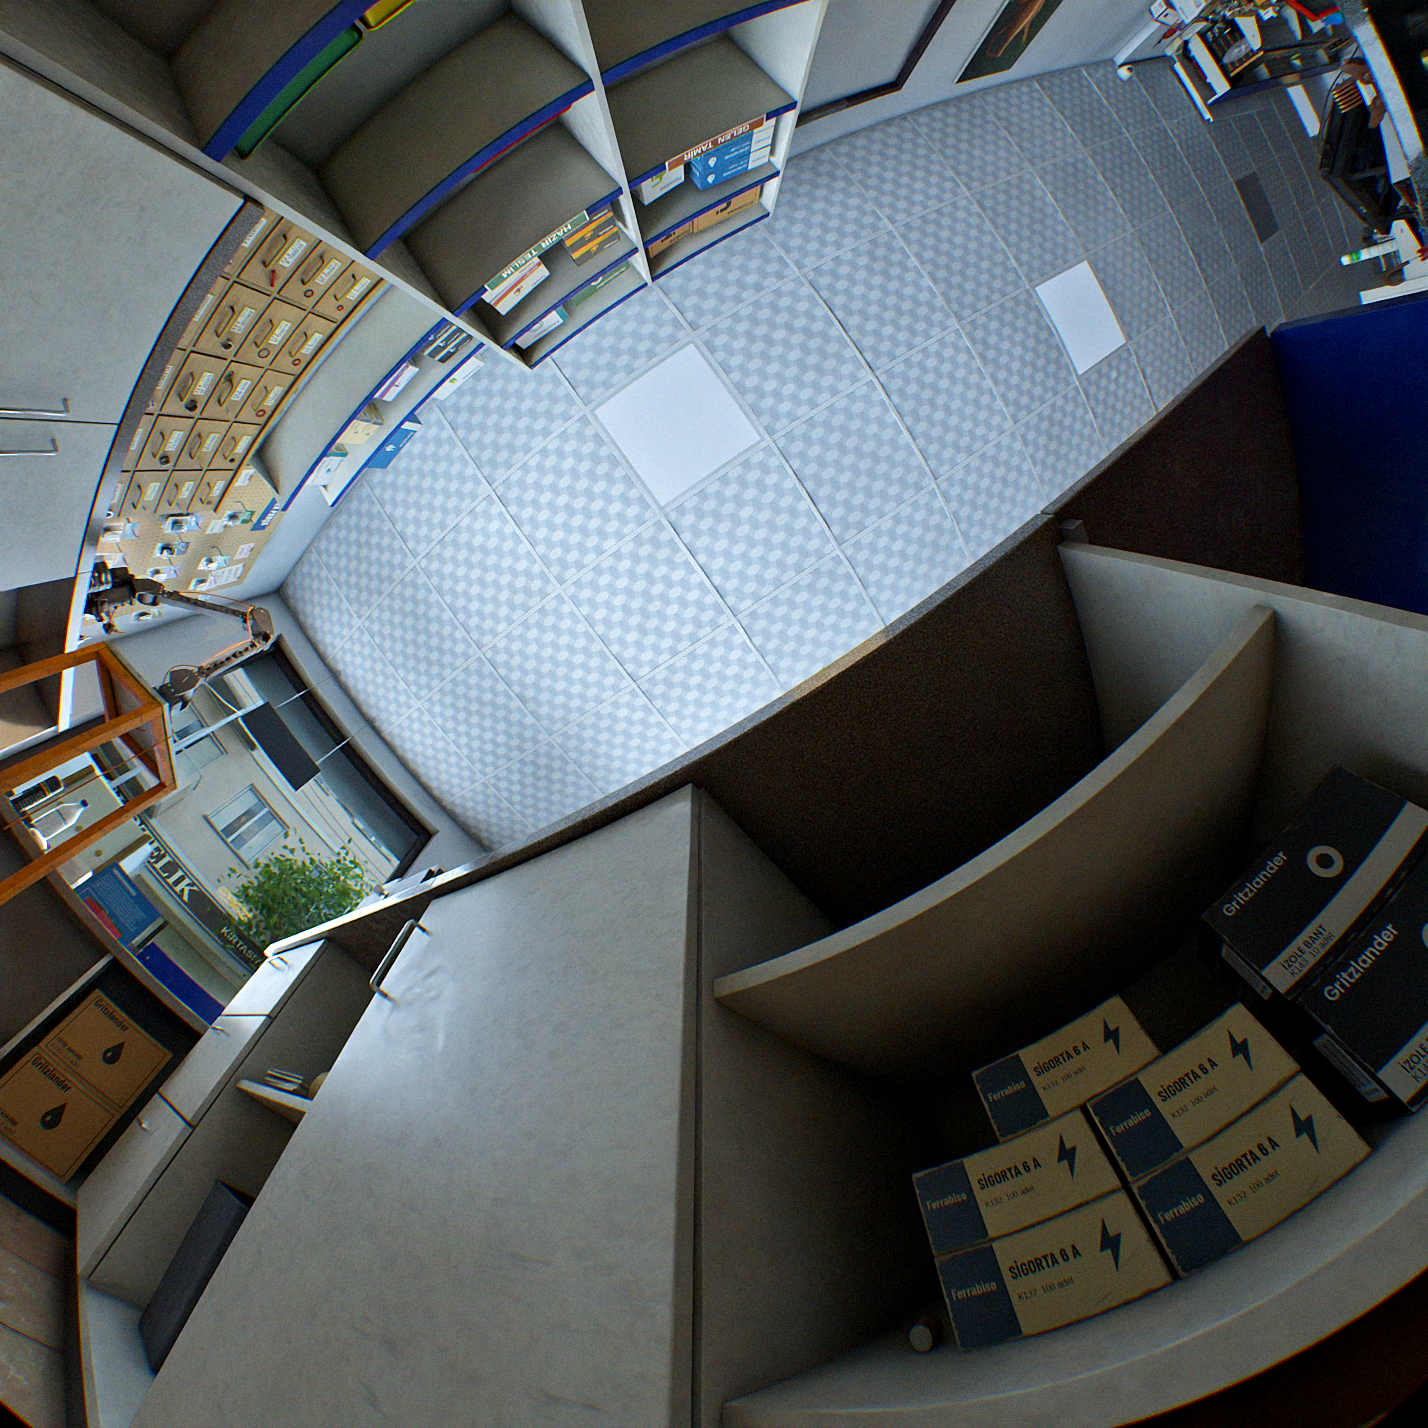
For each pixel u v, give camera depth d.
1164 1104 0.083
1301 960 0.083
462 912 0.513
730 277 1.625
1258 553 0.448
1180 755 0.209
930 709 0.502
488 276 0.885
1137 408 1.689
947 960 0.254
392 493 1.858
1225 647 0.200
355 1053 0.294
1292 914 0.102
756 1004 0.263
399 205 0.535
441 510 1.884
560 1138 0.161
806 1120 0.214
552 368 1.727
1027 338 1.639
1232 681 0.194
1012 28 0.791
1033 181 1.387
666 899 0.351
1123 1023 0.135
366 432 1.253
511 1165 0.147
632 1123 0.161
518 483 1.858
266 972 0.665
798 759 0.518
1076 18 0.725
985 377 1.706
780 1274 0.090
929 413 1.764
